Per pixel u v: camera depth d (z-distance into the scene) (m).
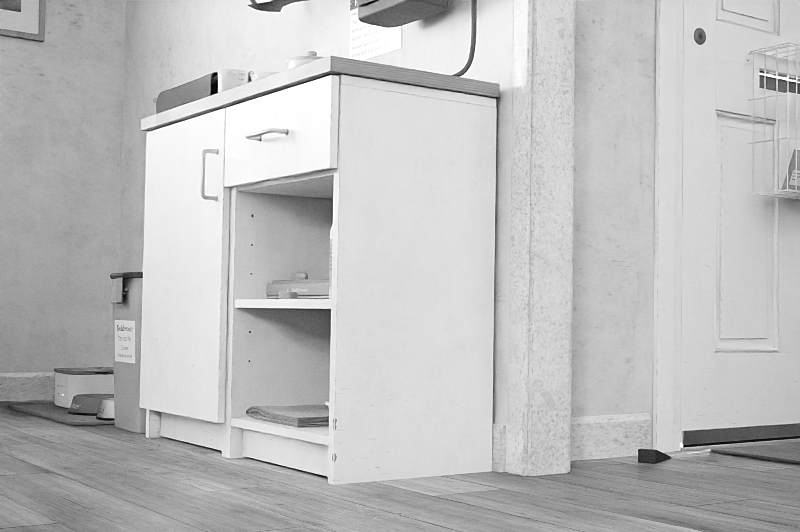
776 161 2.854
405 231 2.224
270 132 2.253
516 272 2.300
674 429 2.741
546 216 2.304
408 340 2.223
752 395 2.914
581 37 2.592
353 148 2.159
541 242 2.294
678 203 2.767
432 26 2.596
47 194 3.986
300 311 2.578
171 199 2.725
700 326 2.806
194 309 2.596
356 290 2.156
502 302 2.358
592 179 2.602
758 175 2.959
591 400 2.585
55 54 4.014
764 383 2.943
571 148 2.348
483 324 2.332
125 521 1.717
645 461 2.505
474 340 2.317
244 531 1.654
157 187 2.798
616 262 2.640
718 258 2.870
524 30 2.307
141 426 2.922
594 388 2.591
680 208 2.771
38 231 3.965
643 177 2.699
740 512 1.888
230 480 2.149
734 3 2.919
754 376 2.920
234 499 1.934
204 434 2.645
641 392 2.678
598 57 2.622
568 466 2.334
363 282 2.165
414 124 2.243
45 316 3.973
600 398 2.601
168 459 2.436
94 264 4.078
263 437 2.409
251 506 1.867
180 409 2.638
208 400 2.518
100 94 4.105
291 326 2.563
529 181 2.290
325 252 2.619
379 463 2.177
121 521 1.716
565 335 2.326
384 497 1.980
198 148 2.610
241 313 2.492
